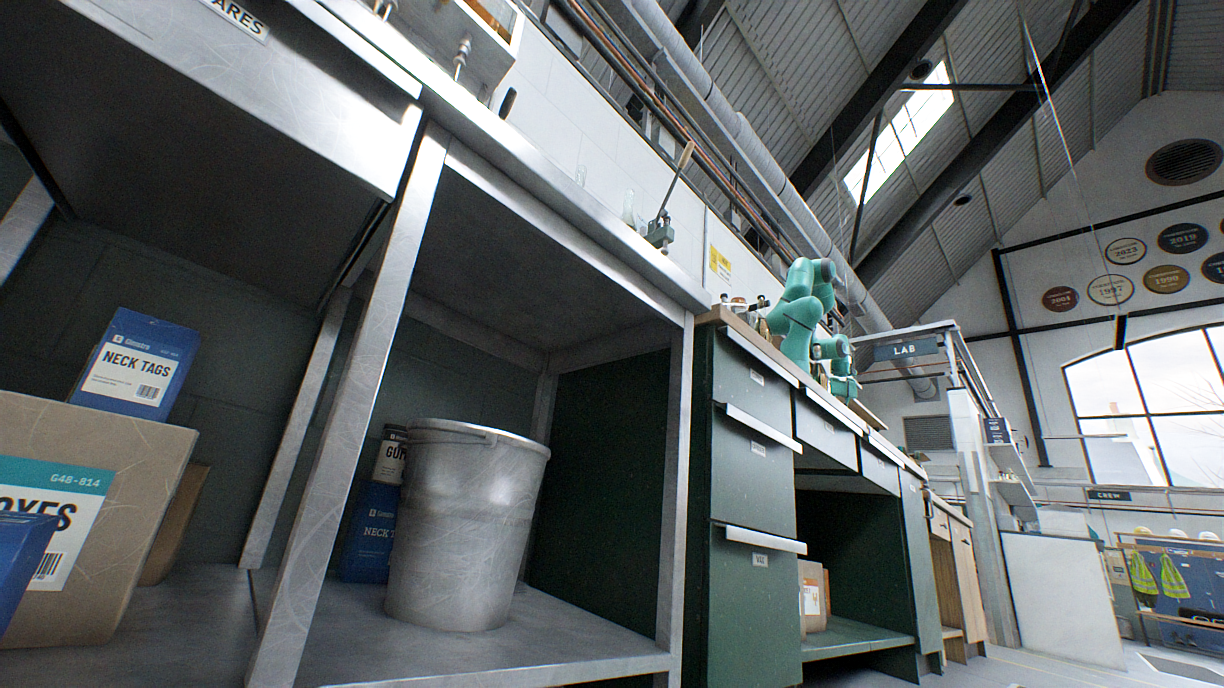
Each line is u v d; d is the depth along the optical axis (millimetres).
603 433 1252
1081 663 3467
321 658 494
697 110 2833
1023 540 4031
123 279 841
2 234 700
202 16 439
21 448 416
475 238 896
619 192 2010
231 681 408
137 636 465
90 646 425
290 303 1027
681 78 2654
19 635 399
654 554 988
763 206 3283
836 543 2135
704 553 894
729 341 1096
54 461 429
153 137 530
